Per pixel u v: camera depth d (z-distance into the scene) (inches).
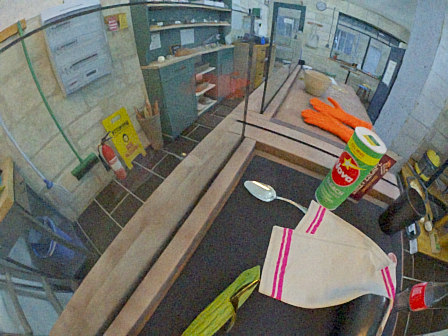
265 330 6.53
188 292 8.27
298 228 11.13
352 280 7.70
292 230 11.04
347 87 38.40
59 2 12.21
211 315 6.37
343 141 18.78
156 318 6.86
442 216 26.42
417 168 51.11
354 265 8.55
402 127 45.27
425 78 25.68
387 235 9.52
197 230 10.16
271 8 121.84
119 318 5.74
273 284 8.38
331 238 10.32
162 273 8.13
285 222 11.60
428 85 25.60
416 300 2.94
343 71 133.15
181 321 6.92
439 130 39.30
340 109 22.46
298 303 7.25
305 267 9.10
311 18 110.57
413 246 30.96
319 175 14.77
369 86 124.51
